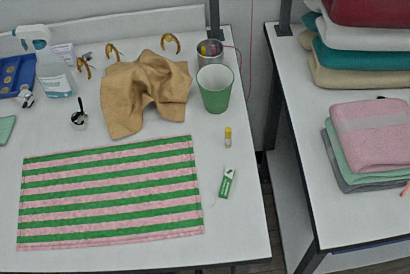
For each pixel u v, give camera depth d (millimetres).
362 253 1384
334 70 1003
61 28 1134
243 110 1020
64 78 1013
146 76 1006
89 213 878
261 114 1608
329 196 872
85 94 1081
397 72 999
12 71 1149
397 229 812
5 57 1195
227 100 981
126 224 860
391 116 833
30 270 807
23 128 1029
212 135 983
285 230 1463
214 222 857
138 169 936
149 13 1125
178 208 875
